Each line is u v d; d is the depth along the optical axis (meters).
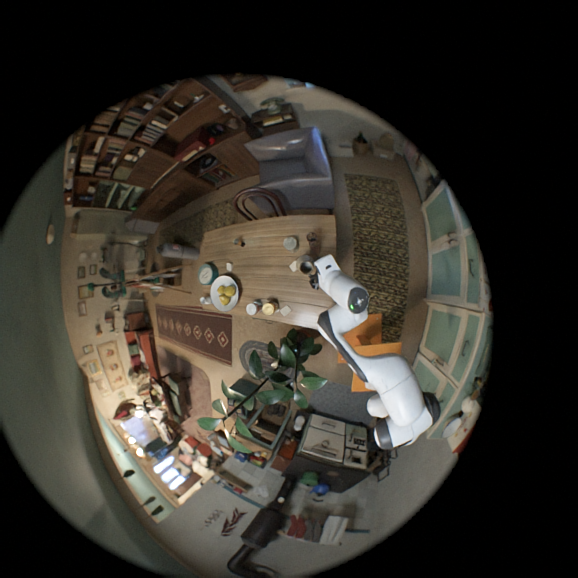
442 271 0.331
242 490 1.010
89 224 1.631
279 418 1.929
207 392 2.875
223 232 0.989
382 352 0.616
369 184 0.625
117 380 3.402
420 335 0.740
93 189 0.917
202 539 0.420
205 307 1.271
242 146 0.730
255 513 0.768
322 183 0.547
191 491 2.319
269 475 1.252
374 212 0.744
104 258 2.521
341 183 0.811
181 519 0.616
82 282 2.191
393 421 0.175
